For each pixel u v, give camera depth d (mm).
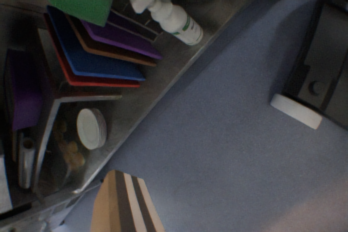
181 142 871
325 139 555
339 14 348
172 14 370
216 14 502
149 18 622
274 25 612
